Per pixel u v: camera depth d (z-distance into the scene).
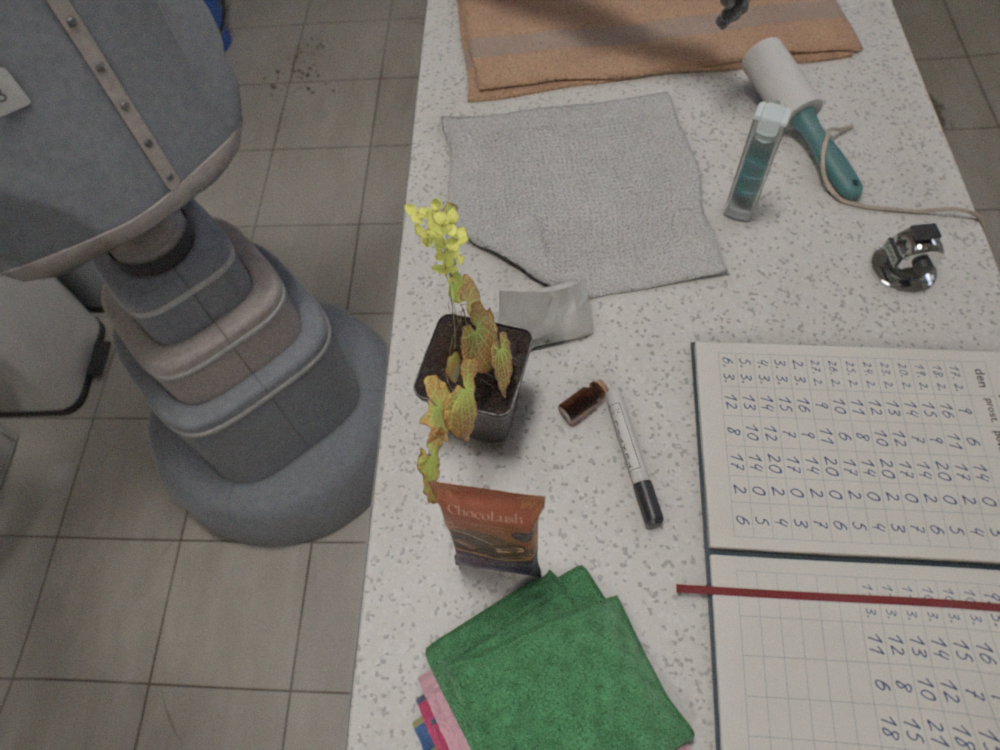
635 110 0.877
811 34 0.916
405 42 2.355
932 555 0.591
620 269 0.763
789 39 0.914
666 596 0.603
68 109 0.736
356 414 1.495
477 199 0.829
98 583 1.544
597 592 0.603
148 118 0.806
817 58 0.900
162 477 1.489
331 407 1.417
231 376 1.209
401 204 2.012
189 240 1.070
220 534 1.530
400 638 0.602
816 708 0.545
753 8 0.951
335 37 2.397
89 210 0.818
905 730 0.534
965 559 0.587
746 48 0.910
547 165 0.847
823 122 0.853
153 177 0.845
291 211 2.030
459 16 0.994
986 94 2.050
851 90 0.876
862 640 0.566
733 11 0.736
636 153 0.846
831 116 0.857
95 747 1.383
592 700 0.535
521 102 0.908
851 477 0.629
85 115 0.751
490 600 0.612
